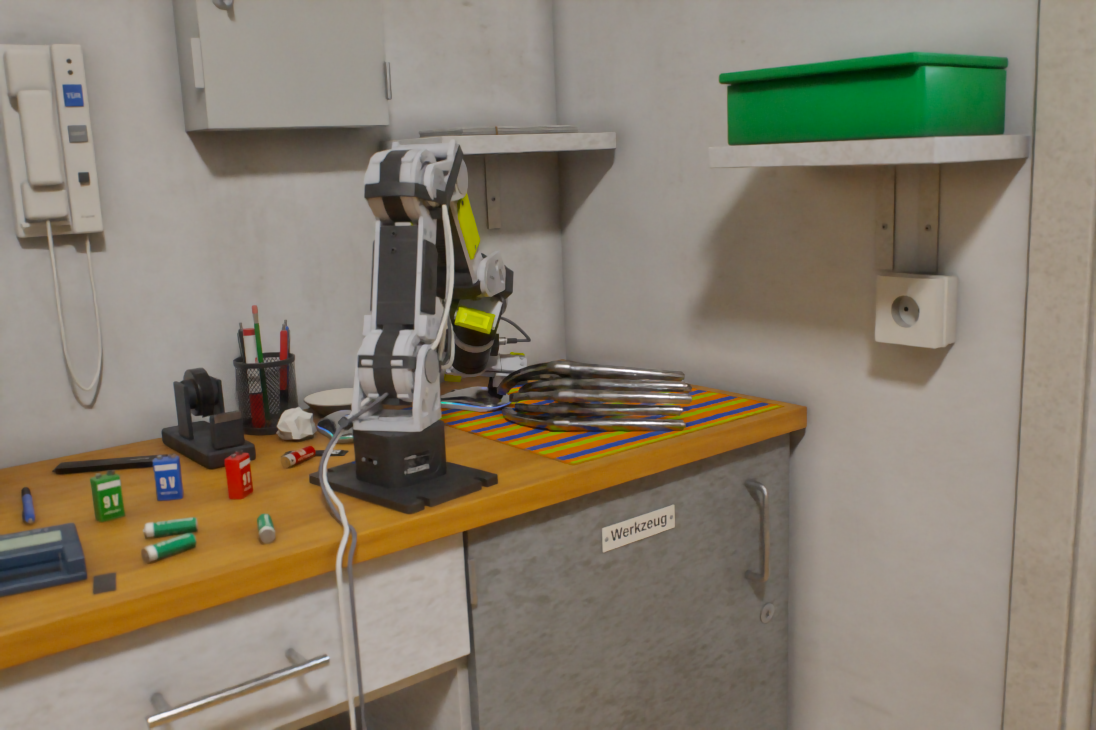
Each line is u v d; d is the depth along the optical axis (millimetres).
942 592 1297
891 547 1347
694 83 1484
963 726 1303
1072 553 1150
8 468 1265
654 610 1297
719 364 1535
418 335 1108
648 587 1285
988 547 1237
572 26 1668
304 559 958
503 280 1352
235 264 1423
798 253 1389
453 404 1467
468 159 1638
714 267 1512
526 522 1147
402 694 1255
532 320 1761
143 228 1339
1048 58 1077
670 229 1569
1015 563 1199
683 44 1488
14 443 1275
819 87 1105
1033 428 1156
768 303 1443
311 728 1510
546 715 1205
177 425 1356
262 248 1444
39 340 1278
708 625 1367
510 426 1362
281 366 1370
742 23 1399
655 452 1231
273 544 972
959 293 1214
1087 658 1202
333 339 1532
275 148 1436
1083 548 1152
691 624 1345
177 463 1112
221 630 937
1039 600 1183
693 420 1354
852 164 1081
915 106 1021
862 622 1403
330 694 1018
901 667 1364
